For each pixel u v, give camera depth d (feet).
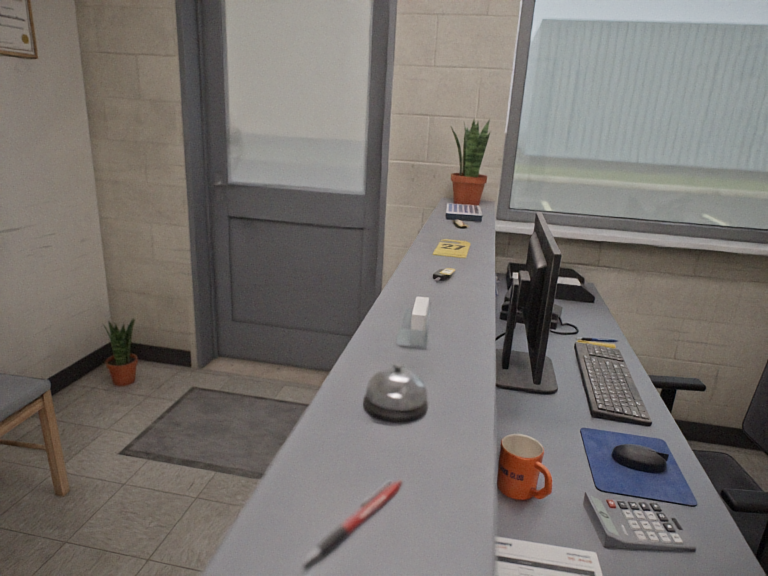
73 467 7.121
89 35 8.452
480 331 3.151
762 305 7.718
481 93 7.601
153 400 8.796
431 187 8.128
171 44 8.245
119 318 9.947
